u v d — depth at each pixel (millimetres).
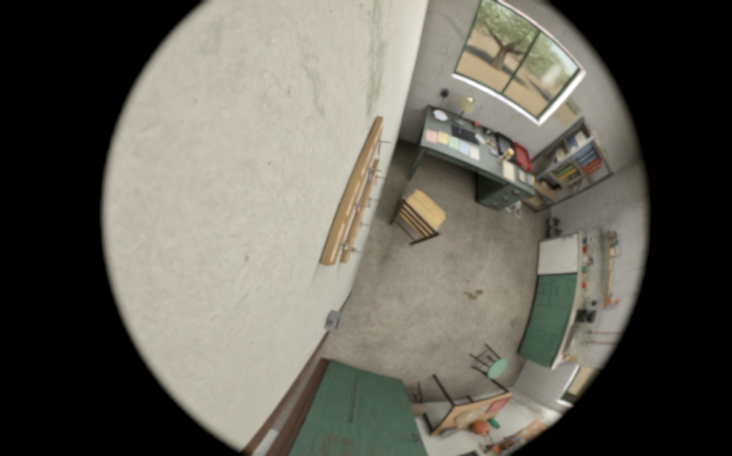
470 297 1698
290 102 101
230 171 73
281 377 181
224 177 69
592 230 1002
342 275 695
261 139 90
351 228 547
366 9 102
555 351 689
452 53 899
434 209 1524
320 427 406
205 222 61
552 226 1868
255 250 115
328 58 113
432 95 1440
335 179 273
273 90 78
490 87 1101
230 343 77
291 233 175
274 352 161
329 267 410
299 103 112
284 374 195
